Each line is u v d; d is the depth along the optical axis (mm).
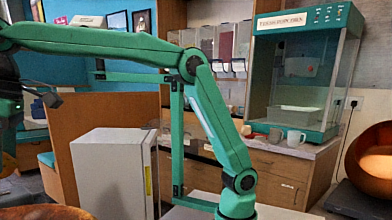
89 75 3826
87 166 1444
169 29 2260
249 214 730
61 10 3839
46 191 2481
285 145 1483
